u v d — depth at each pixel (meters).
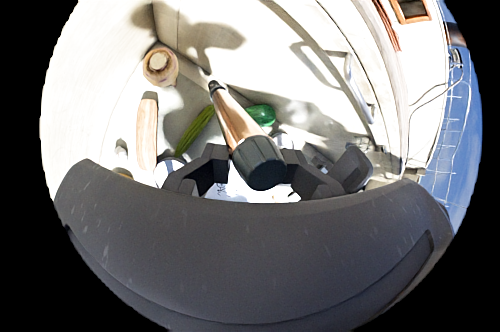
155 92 0.329
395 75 0.127
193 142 0.396
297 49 0.185
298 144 0.604
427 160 0.707
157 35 0.282
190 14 0.182
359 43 0.106
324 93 0.252
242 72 0.324
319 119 0.362
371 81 0.140
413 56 0.319
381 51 0.099
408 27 0.232
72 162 0.080
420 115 0.533
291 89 0.298
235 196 0.461
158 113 0.338
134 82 0.289
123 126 0.279
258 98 0.430
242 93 0.450
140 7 0.129
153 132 0.301
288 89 0.304
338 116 0.298
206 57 0.321
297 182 0.076
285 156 0.080
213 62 0.333
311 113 0.355
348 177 0.223
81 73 0.071
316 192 0.057
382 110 0.169
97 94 0.150
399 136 0.197
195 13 0.177
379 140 0.247
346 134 0.355
